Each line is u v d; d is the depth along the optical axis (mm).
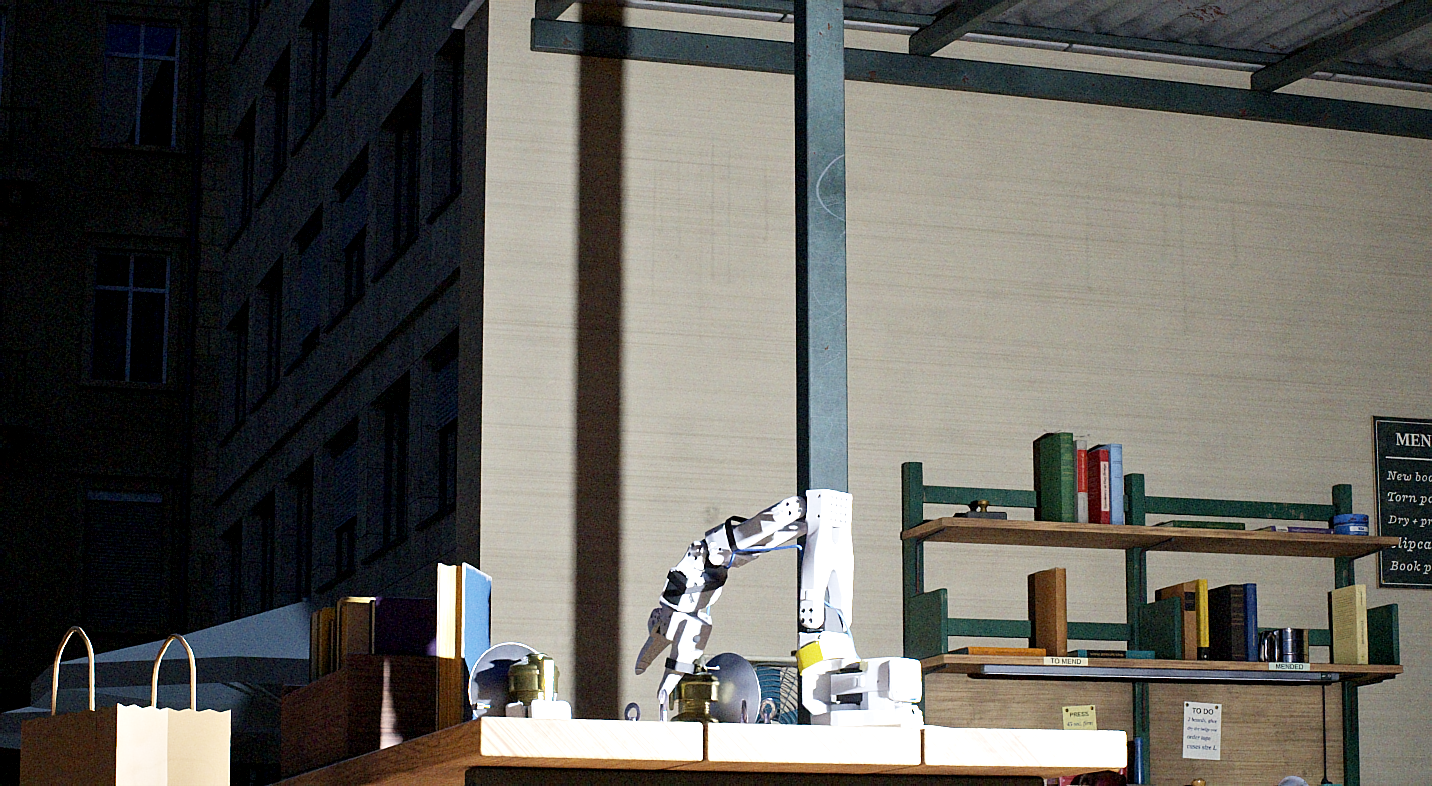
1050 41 7341
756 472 7030
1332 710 7331
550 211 6985
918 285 7238
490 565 6797
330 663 3844
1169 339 7422
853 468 7106
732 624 6948
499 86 7000
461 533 6987
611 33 7065
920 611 6939
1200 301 7468
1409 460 7564
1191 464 7382
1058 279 7356
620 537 6902
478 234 6990
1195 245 7491
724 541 3178
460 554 6986
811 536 3109
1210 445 7407
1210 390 7433
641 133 7088
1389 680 7451
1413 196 7717
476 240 7006
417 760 2988
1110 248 7415
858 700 3059
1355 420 7547
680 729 2799
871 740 2855
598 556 6878
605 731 2777
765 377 7078
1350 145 7684
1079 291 7368
